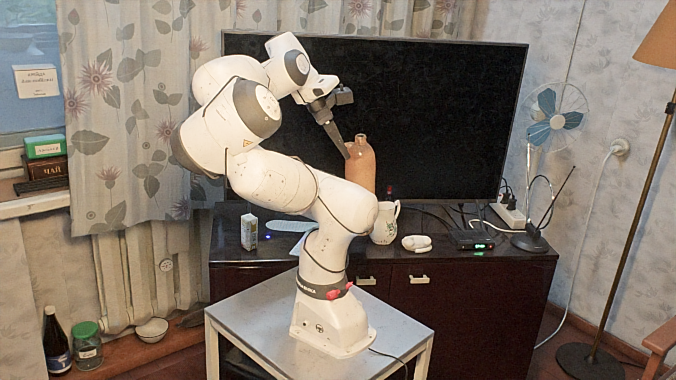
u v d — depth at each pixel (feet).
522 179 8.985
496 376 6.527
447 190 6.357
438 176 6.264
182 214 6.306
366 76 5.663
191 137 3.217
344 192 3.869
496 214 6.749
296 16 6.384
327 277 4.191
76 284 6.881
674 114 7.034
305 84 4.637
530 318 6.230
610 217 7.969
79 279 6.882
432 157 6.154
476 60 5.765
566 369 7.739
